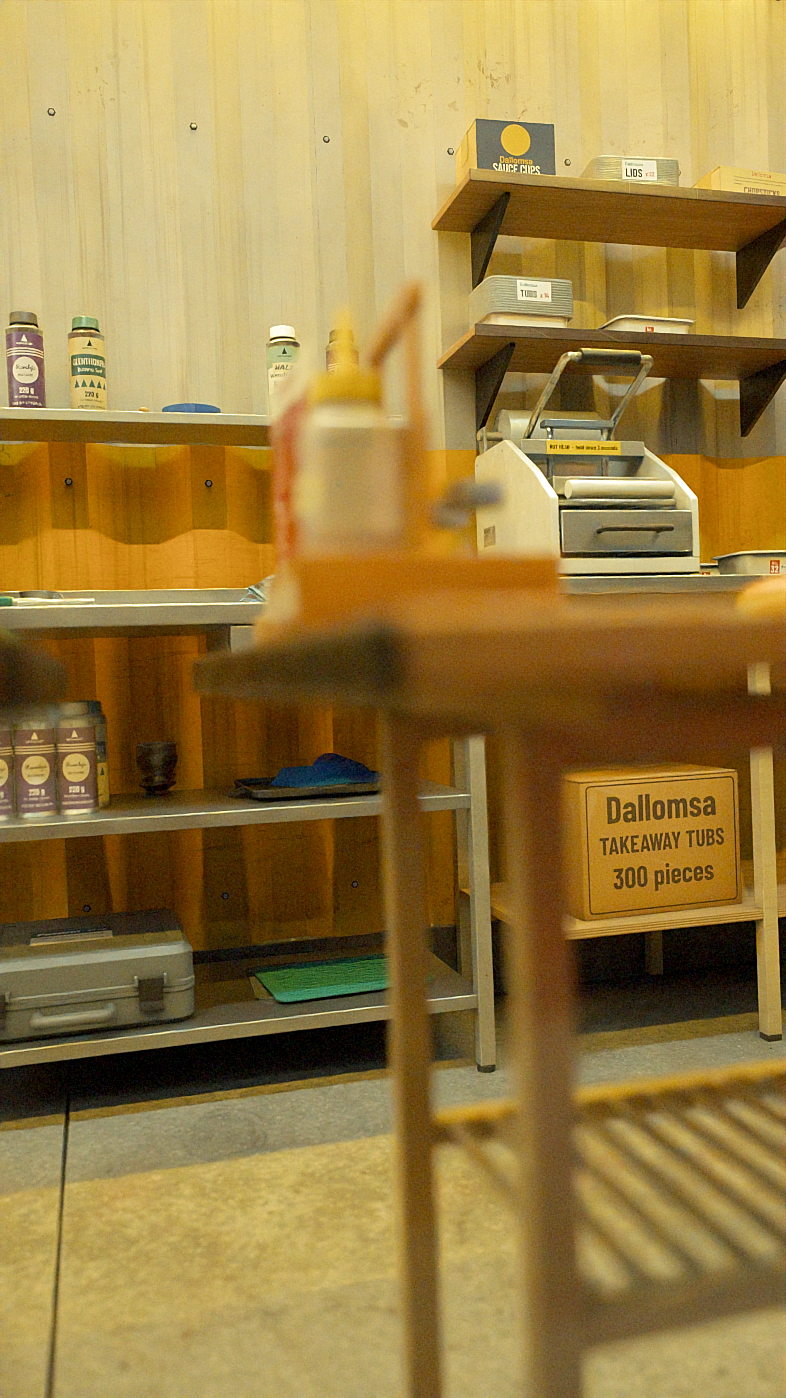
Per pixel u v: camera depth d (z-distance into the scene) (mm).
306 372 795
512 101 2501
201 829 2294
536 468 2075
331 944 2366
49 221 2202
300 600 603
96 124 2250
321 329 2350
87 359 2061
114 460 2266
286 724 2372
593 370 2467
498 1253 1368
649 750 559
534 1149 541
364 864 2383
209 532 2290
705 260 2621
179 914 2309
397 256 2431
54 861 2224
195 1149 1703
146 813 1867
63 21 2207
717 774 2122
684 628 351
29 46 2190
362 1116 1804
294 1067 2041
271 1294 1297
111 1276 1350
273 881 2367
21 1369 1176
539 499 2042
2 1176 1637
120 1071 2057
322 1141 1713
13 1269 1376
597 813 2045
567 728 547
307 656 431
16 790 1871
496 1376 1132
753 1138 744
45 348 2201
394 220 2429
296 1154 1671
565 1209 545
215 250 2289
